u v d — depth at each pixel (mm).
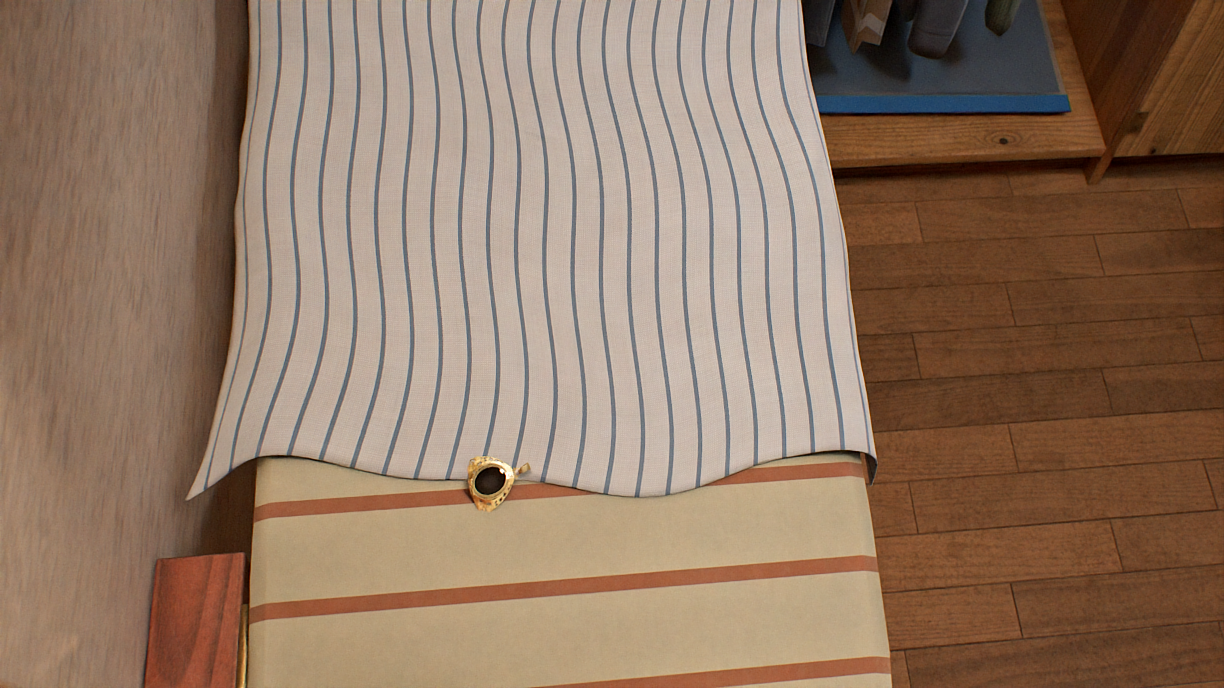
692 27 846
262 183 760
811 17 1686
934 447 1720
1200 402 1787
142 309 687
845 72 1866
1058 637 1609
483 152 786
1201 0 1627
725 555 677
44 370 540
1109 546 1673
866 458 753
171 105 764
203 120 843
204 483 686
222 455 686
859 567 681
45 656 528
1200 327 1846
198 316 809
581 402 711
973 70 1887
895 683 1564
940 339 1800
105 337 623
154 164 722
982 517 1677
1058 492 1703
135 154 685
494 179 777
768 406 720
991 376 1779
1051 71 1915
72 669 559
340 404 698
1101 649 1606
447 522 673
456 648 642
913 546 1650
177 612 674
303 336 712
